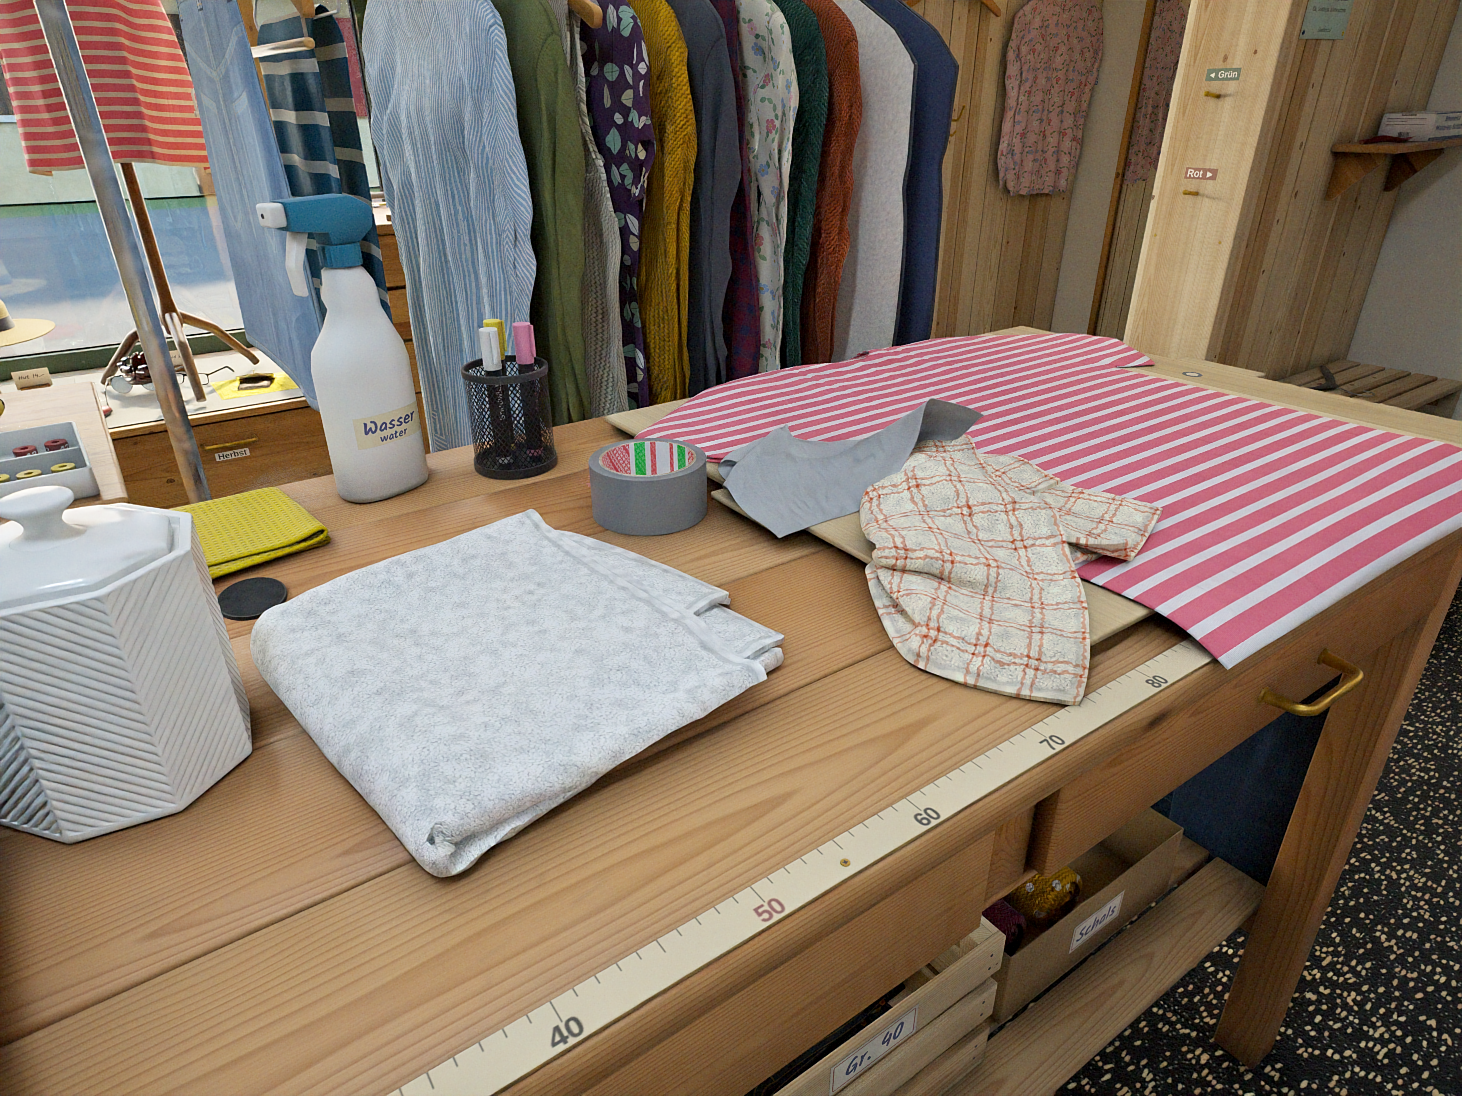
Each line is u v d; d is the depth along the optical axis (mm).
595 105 1079
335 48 958
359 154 989
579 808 463
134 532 443
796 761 493
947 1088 979
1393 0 2267
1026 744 500
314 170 1039
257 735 519
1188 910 1192
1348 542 681
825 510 745
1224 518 716
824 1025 506
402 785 434
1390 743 1041
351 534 754
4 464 848
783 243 1204
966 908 556
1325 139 2327
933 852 453
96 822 445
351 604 575
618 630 554
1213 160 2064
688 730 518
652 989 366
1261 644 585
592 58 1074
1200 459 829
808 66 1141
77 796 436
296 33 955
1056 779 504
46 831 444
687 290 1144
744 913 399
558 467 885
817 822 452
